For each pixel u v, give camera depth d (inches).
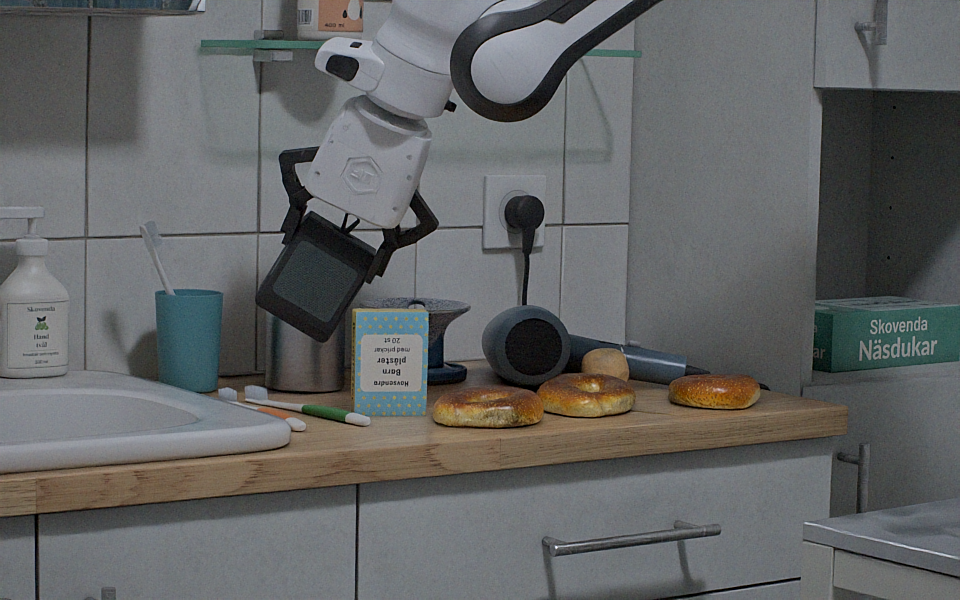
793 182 99.87
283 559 79.80
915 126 114.37
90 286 93.76
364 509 81.49
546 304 107.14
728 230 103.51
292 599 80.18
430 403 91.69
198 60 95.47
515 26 81.42
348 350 101.23
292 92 98.19
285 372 93.57
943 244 113.21
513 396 86.59
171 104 94.97
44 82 91.58
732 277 103.44
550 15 81.31
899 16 100.16
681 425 88.73
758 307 102.11
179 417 83.88
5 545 73.69
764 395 96.21
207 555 78.05
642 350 97.30
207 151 96.18
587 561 87.53
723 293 103.99
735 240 103.15
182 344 91.99
